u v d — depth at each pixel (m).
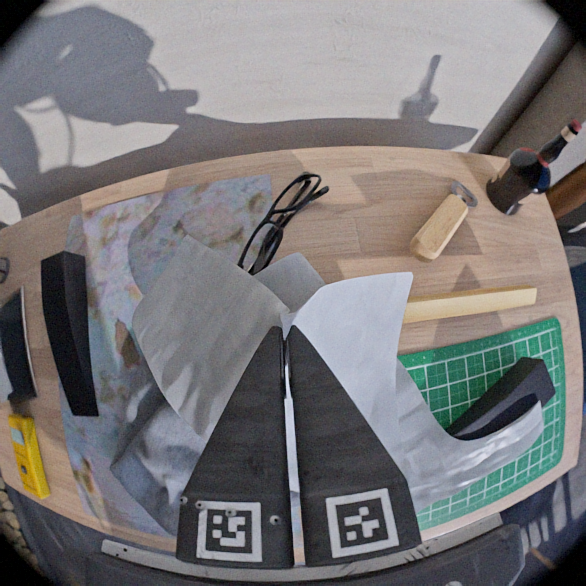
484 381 0.241
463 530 0.051
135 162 0.404
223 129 0.373
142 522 0.214
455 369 0.245
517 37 0.164
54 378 0.255
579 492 0.758
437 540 0.050
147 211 0.294
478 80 0.261
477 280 0.266
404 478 0.065
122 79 0.234
